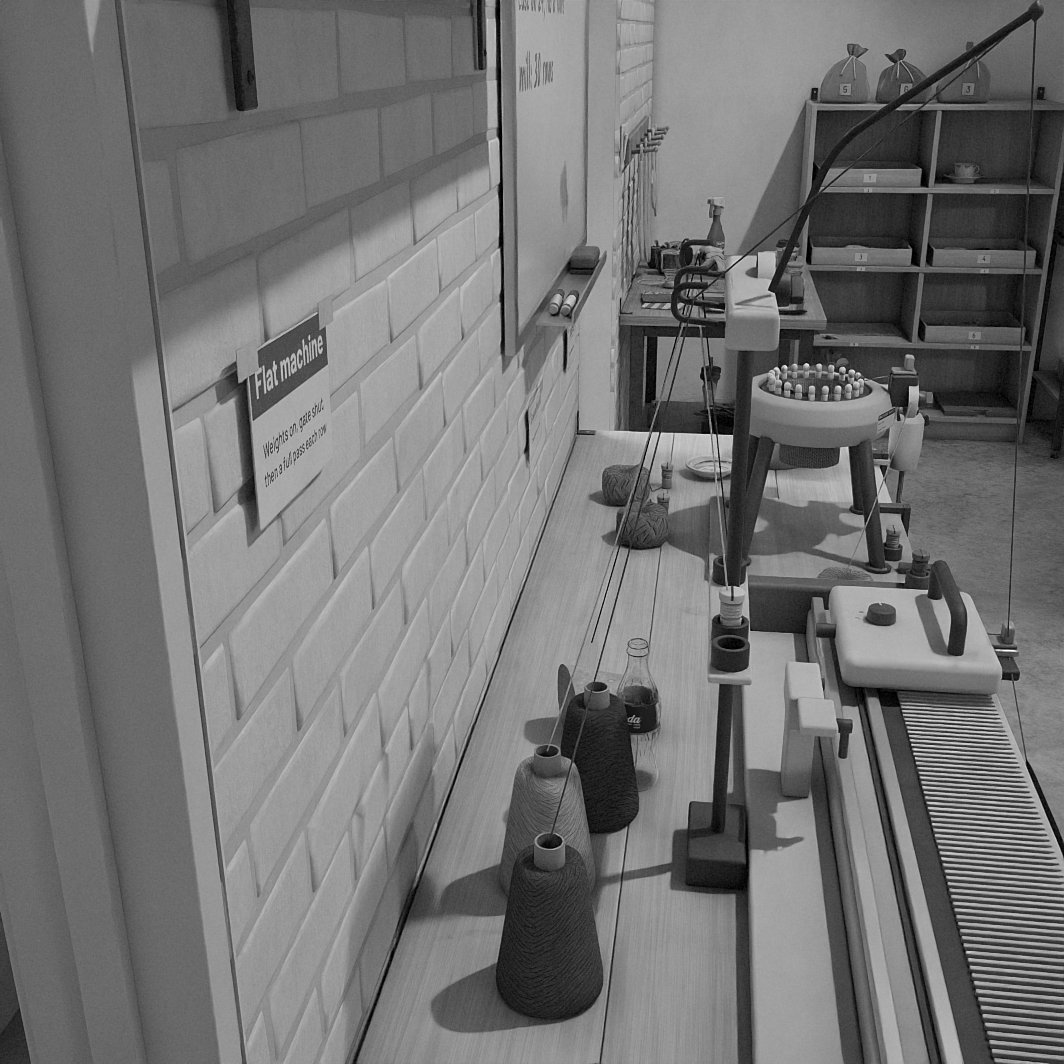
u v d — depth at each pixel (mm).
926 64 4768
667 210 5108
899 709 1402
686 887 1226
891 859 1149
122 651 638
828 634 1496
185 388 637
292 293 796
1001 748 1317
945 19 4701
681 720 1522
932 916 1075
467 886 1230
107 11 541
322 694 911
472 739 1486
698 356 5313
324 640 899
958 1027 956
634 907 1199
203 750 687
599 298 3556
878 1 4712
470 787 1391
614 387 3646
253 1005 786
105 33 540
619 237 3581
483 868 1257
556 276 2023
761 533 2043
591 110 3370
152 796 670
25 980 734
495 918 1186
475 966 1125
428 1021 1063
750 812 1291
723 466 2371
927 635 1450
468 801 1366
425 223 1155
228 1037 746
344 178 898
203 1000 719
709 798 1367
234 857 745
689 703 1560
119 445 595
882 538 1895
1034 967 1009
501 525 1677
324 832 919
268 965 812
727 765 1222
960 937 1050
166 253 612
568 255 2198
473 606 1498
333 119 866
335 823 947
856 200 4977
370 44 950
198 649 669
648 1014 1068
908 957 1033
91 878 682
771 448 1890
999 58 4723
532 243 1750
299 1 791
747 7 4786
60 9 524
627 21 3536
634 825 1322
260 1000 799
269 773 799
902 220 4980
